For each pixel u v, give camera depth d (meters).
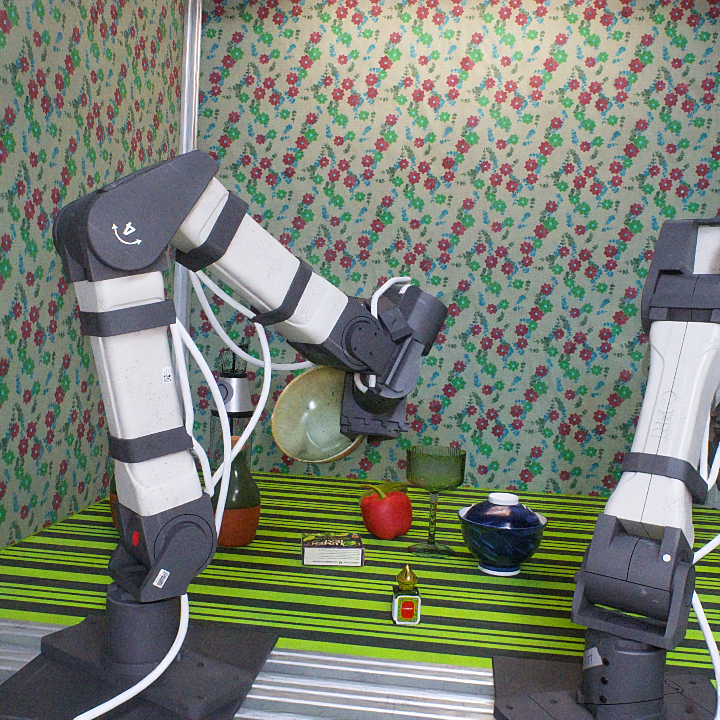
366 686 0.699
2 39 1.002
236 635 0.740
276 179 1.645
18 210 1.062
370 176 1.620
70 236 0.598
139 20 1.409
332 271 1.639
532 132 1.575
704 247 0.761
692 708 0.617
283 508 1.381
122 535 0.669
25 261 1.086
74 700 0.602
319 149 1.630
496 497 1.107
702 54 1.528
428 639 0.841
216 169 0.624
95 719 0.575
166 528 0.633
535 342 1.595
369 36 1.606
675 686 0.654
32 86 1.077
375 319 0.754
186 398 0.629
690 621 0.929
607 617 0.624
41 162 1.112
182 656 0.662
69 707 0.591
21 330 1.086
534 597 0.988
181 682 0.620
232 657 0.692
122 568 0.671
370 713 0.625
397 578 0.885
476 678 0.687
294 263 0.702
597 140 1.561
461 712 0.625
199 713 0.585
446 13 1.585
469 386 1.616
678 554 0.596
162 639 0.640
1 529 1.063
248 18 1.636
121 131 1.363
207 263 0.662
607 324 1.575
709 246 0.758
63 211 0.626
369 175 1.620
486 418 1.614
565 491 1.602
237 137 1.651
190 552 0.639
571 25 1.556
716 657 0.586
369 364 0.745
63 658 0.665
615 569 0.606
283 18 1.626
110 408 0.625
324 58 1.620
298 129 1.634
